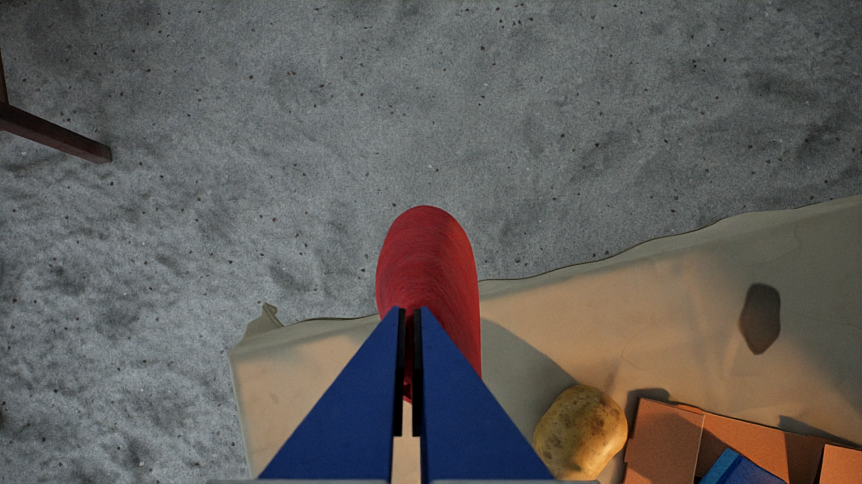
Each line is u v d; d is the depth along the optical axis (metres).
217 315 1.218
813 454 0.486
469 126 1.262
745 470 0.454
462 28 1.287
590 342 0.500
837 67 1.277
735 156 1.255
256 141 1.259
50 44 1.283
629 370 0.498
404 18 1.290
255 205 1.244
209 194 1.246
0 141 1.259
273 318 0.742
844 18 1.289
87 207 1.243
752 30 1.286
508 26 1.288
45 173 1.251
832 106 1.267
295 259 1.231
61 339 1.213
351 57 1.280
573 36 1.285
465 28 1.287
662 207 1.243
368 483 0.068
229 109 1.267
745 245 0.509
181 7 1.293
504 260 1.230
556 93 1.271
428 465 0.079
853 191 1.246
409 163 1.254
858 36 1.285
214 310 1.219
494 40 1.284
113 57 1.280
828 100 1.269
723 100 1.269
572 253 1.232
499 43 1.283
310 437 0.083
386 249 0.262
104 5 1.293
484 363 0.498
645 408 0.489
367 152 1.256
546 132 1.261
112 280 1.226
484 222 1.239
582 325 0.502
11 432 1.191
